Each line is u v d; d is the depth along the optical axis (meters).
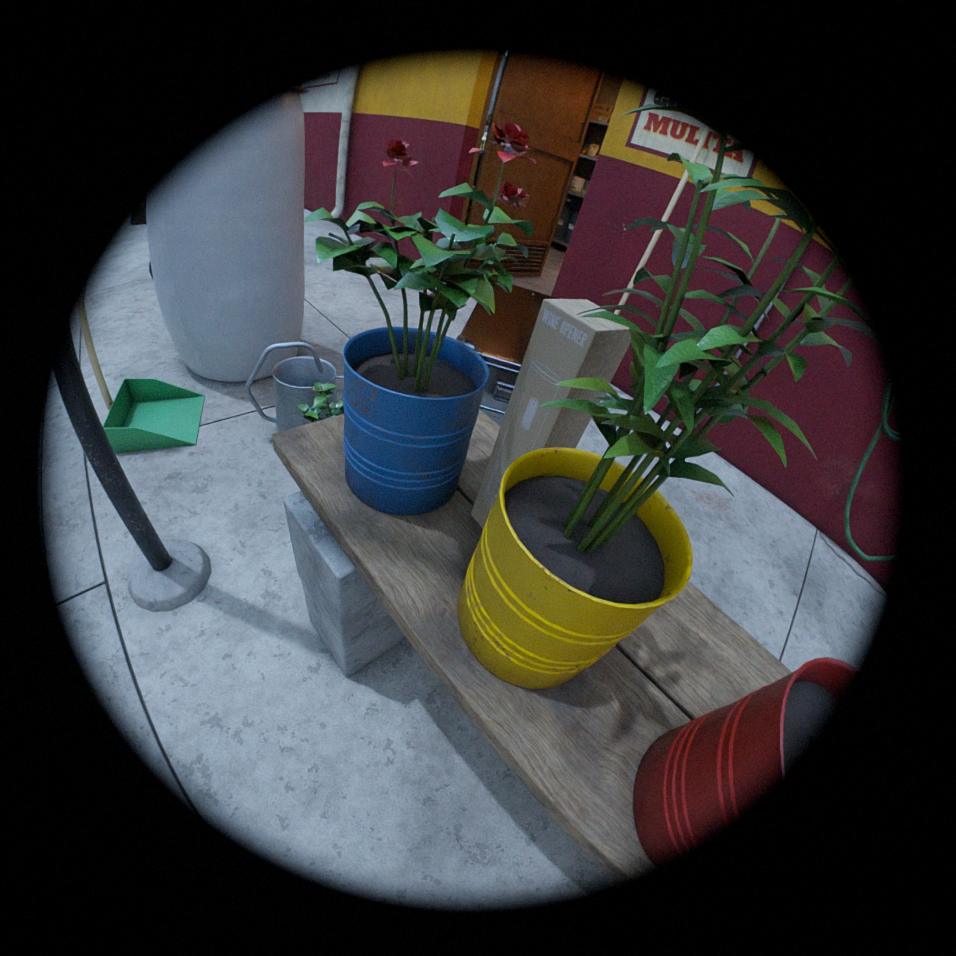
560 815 0.282
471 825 0.566
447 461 0.427
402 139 2.329
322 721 0.635
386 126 2.382
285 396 0.985
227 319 1.078
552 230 2.989
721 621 0.454
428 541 0.449
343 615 0.495
